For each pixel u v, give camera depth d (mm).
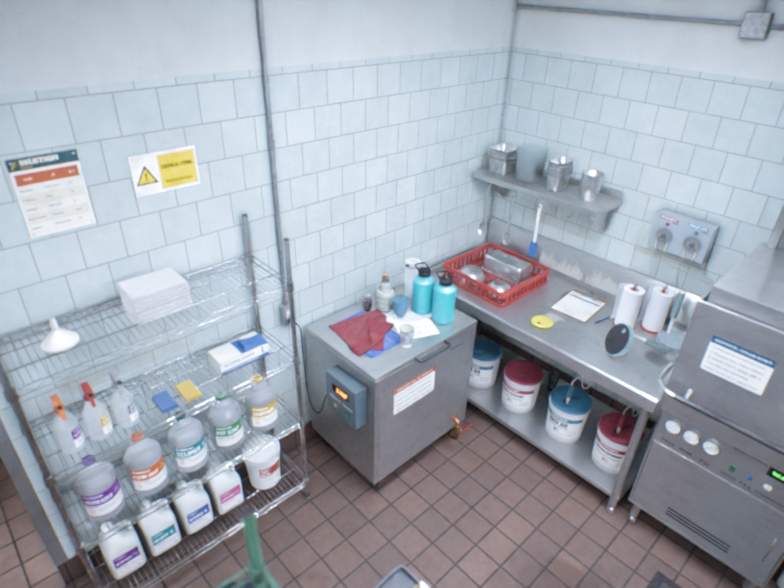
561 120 3169
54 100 1743
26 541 2700
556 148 3254
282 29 2194
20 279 1879
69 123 1798
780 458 2162
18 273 1867
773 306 2035
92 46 1757
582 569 2670
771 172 2478
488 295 3288
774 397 2102
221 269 2441
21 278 1880
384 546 2749
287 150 2437
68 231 1928
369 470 2893
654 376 2657
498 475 3167
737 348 2146
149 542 2431
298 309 2871
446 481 3119
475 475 3162
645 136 2845
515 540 2801
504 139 3508
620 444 2883
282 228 2589
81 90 1785
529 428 3315
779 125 2395
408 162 3017
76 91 1776
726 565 2705
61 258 1947
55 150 1801
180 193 2166
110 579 2548
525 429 3307
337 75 2466
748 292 2123
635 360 2765
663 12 2586
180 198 2174
